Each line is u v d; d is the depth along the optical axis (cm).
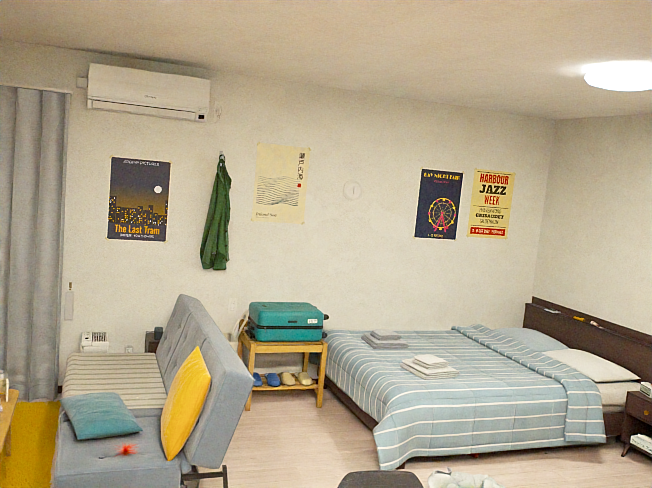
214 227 456.8
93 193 441.7
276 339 452.7
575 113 509.3
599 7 220.9
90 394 326.1
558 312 541.1
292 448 398.9
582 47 282.3
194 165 462.6
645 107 442.4
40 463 347.3
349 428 438.8
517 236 568.6
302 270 503.0
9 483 324.0
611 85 323.3
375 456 398.7
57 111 416.8
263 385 468.6
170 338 410.7
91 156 437.9
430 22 263.4
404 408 373.7
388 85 452.4
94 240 446.4
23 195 416.7
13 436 376.4
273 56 378.8
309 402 480.9
